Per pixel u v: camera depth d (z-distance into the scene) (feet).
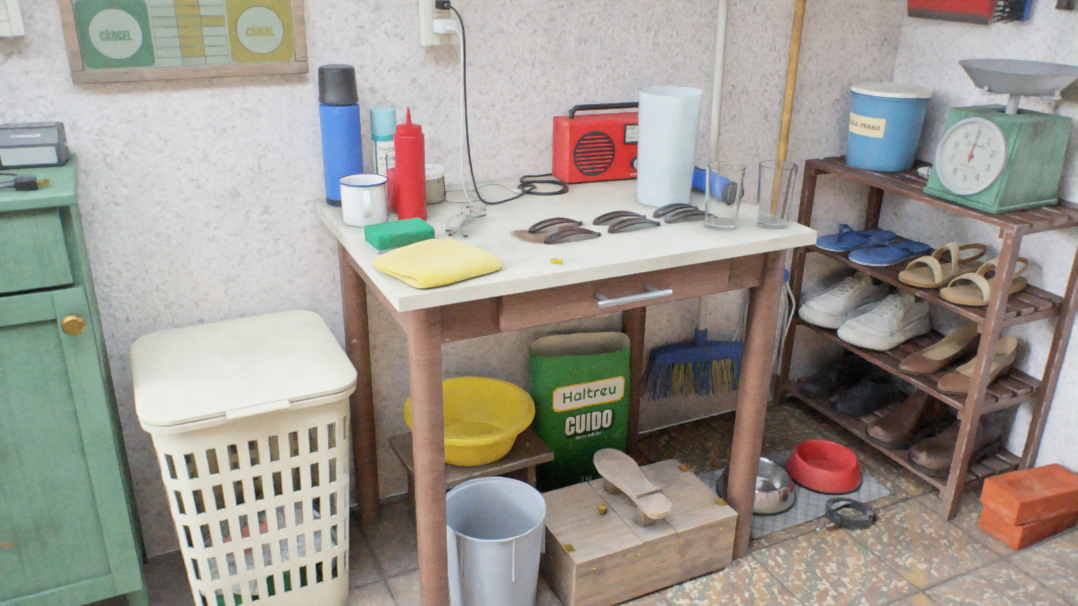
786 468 7.242
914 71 7.436
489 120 6.144
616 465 6.090
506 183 6.219
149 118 5.197
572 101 6.374
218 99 5.326
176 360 5.118
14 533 4.827
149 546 6.170
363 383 6.150
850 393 7.723
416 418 4.716
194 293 5.679
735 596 5.906
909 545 6.433
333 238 5.955
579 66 6.298
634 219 5.282
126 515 5.044
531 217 5.473
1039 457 6.936
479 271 4.473
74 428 4.766
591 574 5.565
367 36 5.577
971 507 6.879
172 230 5.480
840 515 6.578
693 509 6.005
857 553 6.340
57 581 5.032
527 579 5.393
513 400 6.398
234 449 6.189
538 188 6.108
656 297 4.839
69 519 4.934
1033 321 6.800
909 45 7.441
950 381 6.577
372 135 5.624
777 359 8.277
